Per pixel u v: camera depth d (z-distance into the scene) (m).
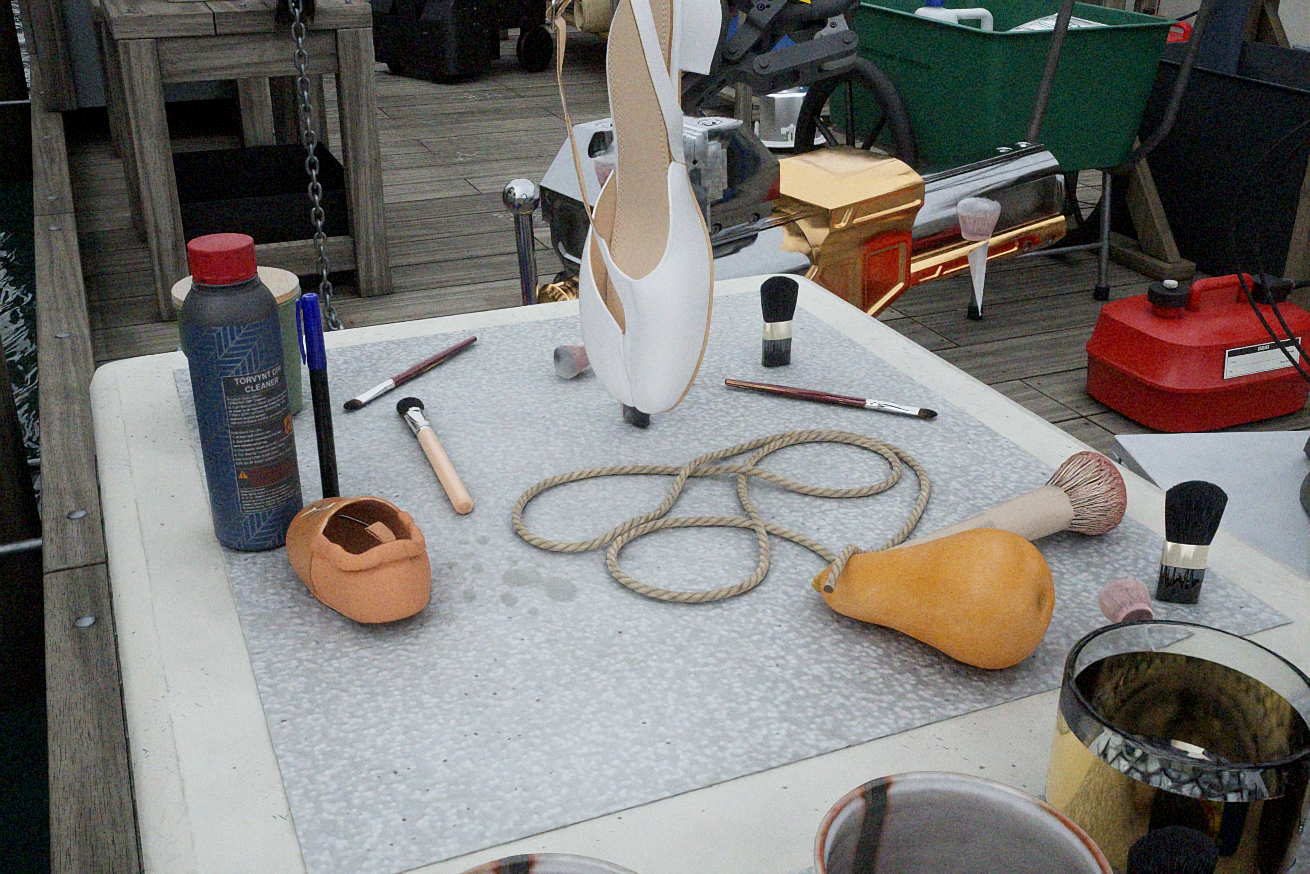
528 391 0.964
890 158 2.272
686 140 1.975
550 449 0.876
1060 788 0.495
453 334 1.069
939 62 2.745
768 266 2.176
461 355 1.028
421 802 0.562
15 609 2.274
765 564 0.734
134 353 2.640
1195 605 0.708
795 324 1.096
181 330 0.878
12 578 2.255
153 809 0.567
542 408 0.937
